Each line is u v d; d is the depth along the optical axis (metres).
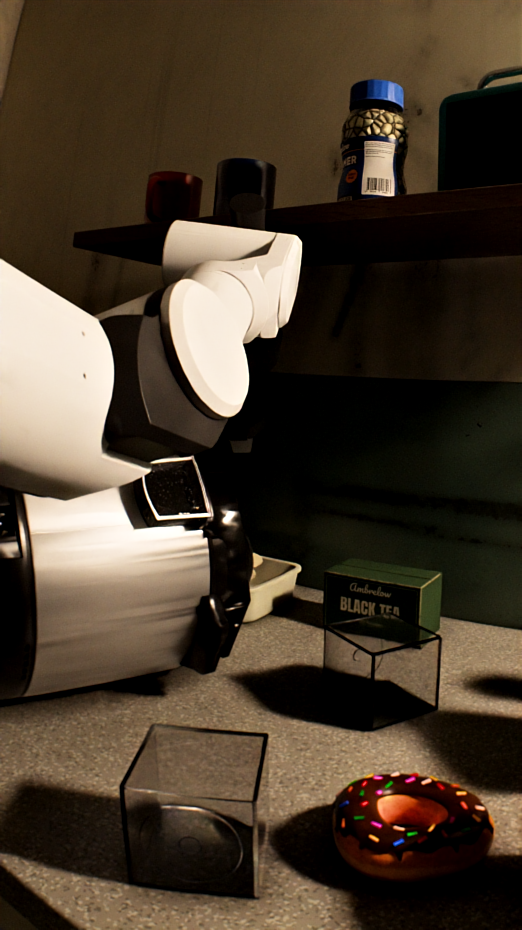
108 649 0.462
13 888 0.250
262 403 0.689
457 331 0.857
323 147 1.013
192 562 0.519
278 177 1.045
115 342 0.286
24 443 0.232
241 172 0.857
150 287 1.146
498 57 0.896
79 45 1.414
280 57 1.091
